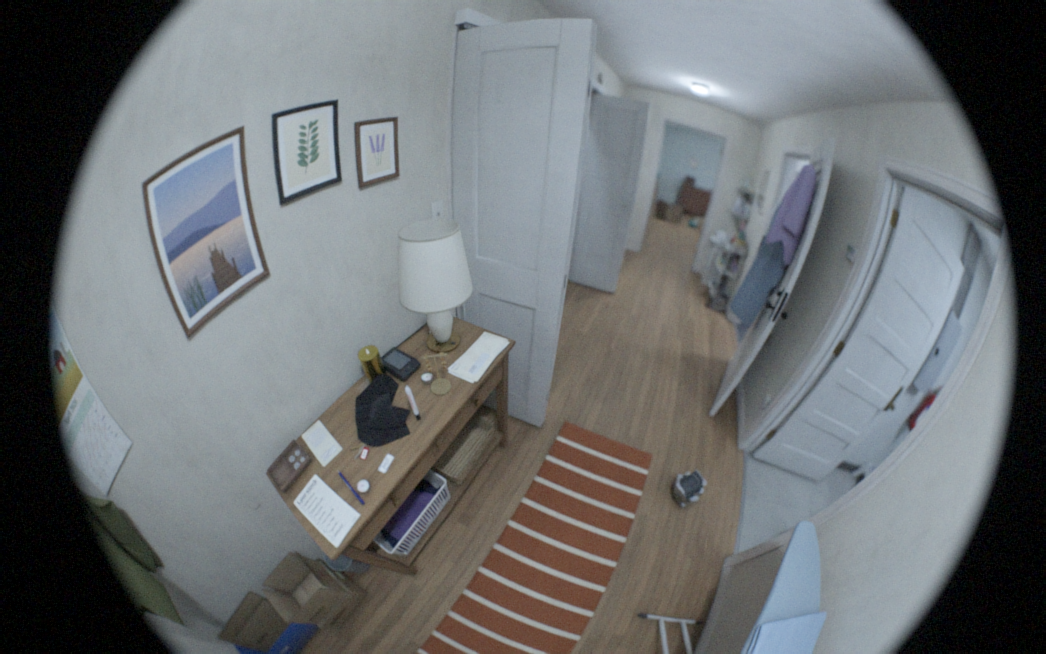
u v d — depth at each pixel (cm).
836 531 38.4
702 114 250.5
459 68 70.8
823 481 122.2
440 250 78.1
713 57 99.2
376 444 73.0
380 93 56.3
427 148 84.9
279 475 56.2
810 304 118.2
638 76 214.0
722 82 140.3
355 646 52.1
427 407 86.4
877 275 66.5
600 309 279.3
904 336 52.9
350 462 67.1
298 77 30.9
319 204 58.5
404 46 50.8
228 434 43.7
